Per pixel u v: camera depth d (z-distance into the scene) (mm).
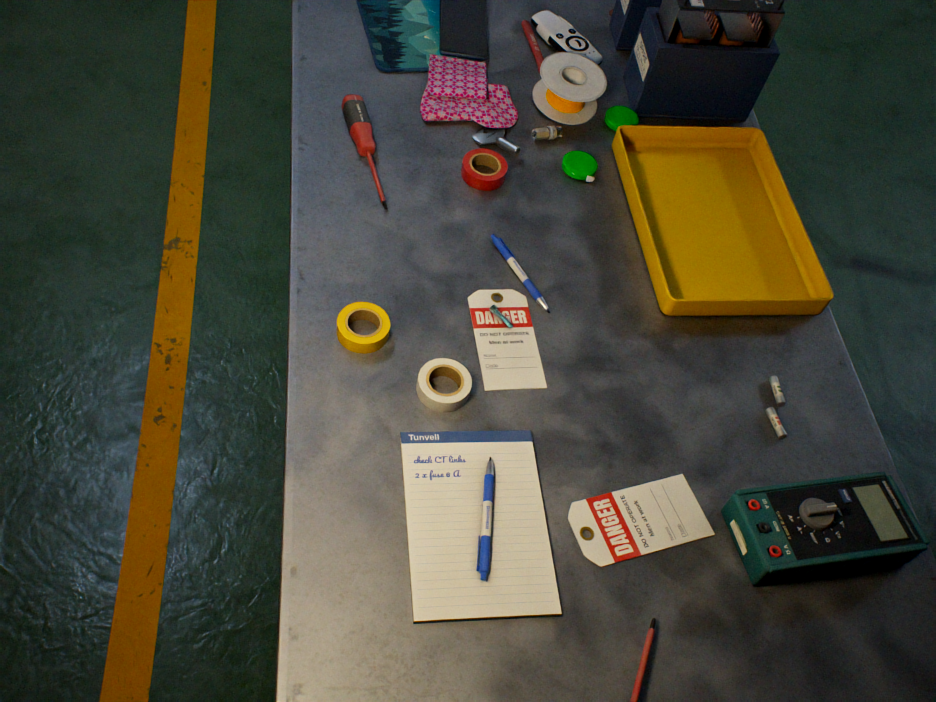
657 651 974
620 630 981
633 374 1175
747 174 1418
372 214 1266
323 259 1208
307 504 1009
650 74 1403
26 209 2275
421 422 1088
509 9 1574
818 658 998
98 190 2342
